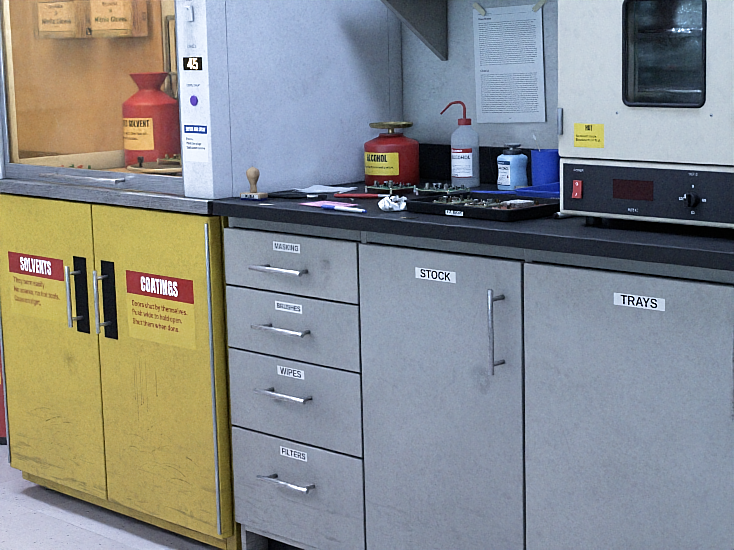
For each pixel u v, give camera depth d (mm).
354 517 3308
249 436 3532
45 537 3911
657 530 2729
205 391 3597
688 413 2648
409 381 3131
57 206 3944
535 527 2937
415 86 3885
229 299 3518
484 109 3722
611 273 2727
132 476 3862
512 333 2913
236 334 3516
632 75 2780
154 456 3781
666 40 2983
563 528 2887
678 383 2655
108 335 3851
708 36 2626
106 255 3814
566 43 2845
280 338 3406
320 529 3395
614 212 2819
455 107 3797
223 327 3567
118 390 3856
